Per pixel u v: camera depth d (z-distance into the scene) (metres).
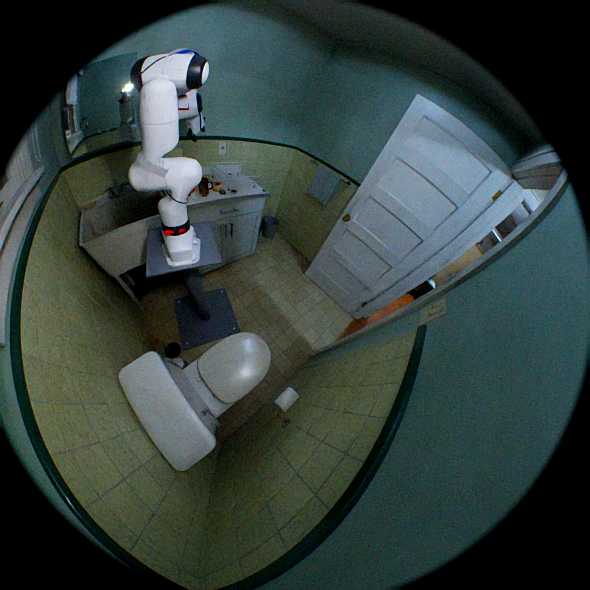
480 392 0.149
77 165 0.380
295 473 0.303
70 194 0.443
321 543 0.102
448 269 2.331
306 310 1.797
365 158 1.106
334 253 1.612
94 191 0.589
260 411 1.063
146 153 0.276
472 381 0.178
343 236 1.447
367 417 0.327
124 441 0.264
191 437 0.421
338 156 1.249
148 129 0.217
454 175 0.616
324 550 0.087
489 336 0.200
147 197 0.866
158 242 0.631
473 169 0.504
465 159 0.504
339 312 1.944
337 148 1.205
